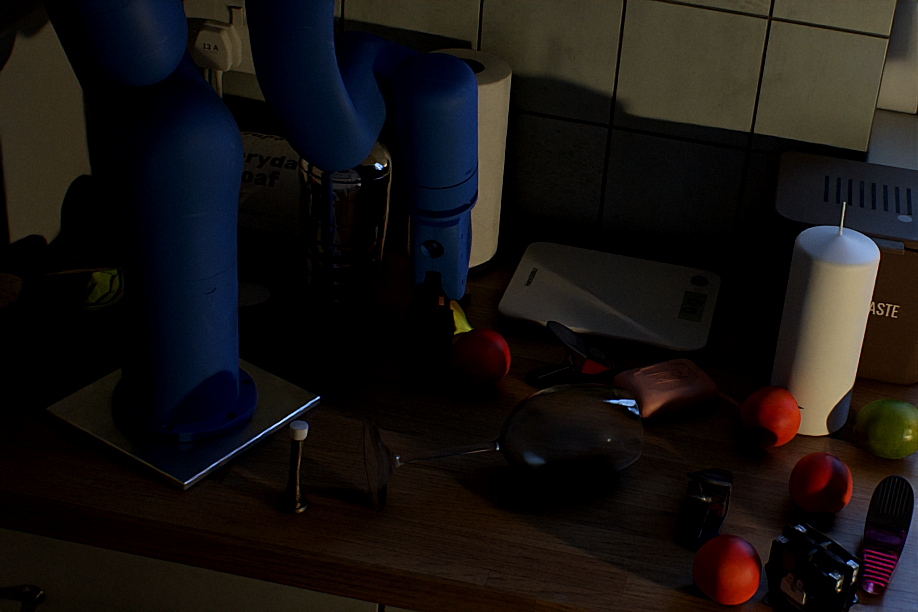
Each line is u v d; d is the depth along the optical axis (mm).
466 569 1284
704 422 1508
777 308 1577
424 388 1505
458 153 1392
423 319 1540
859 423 1473
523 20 1671
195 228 1294
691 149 1708
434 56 1380
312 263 1536
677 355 1608
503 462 1416
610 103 1699
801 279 1439
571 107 1708
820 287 1428
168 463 1347
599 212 1763
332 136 1320
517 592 1267
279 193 1612
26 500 1300
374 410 1464
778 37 1633
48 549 1352
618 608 1264
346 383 1497
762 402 1458
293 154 1631
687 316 1642
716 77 1665
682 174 1724
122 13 1184
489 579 1277
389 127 1756
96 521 1298
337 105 1302
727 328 1666
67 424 1385
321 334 1567
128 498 1314
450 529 1326
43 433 1378
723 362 1606
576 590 1277
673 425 1497
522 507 1363
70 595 1373
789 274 1463
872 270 1432
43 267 1618
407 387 1503
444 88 1351
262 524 1305
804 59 1640
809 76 1648
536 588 1274
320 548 1287
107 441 1364
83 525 1302
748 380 1581
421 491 1367
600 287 1675
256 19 1285
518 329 1617
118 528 1298
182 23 1234
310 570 1285
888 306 1552
